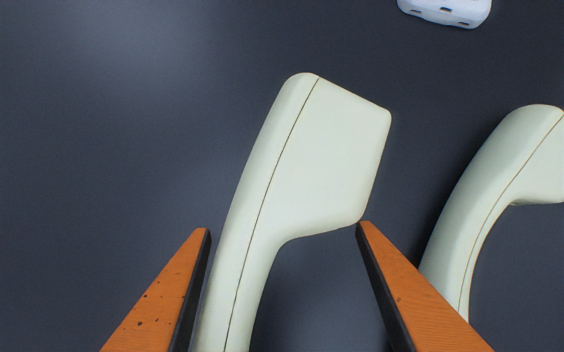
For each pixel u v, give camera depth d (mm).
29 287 198
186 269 95
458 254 171
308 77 111
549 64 239
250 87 227
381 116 108
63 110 220
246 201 100
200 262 100
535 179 174
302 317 200
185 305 83
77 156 214
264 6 240
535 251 213
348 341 199
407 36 239
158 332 75
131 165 214
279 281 204
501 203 175
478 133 227
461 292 165
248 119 223
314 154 103
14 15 232
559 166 174
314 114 107
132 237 206
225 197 213
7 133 216
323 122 106
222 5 239
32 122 218
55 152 214
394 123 226
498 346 201
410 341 72
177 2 238
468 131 227
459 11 228
